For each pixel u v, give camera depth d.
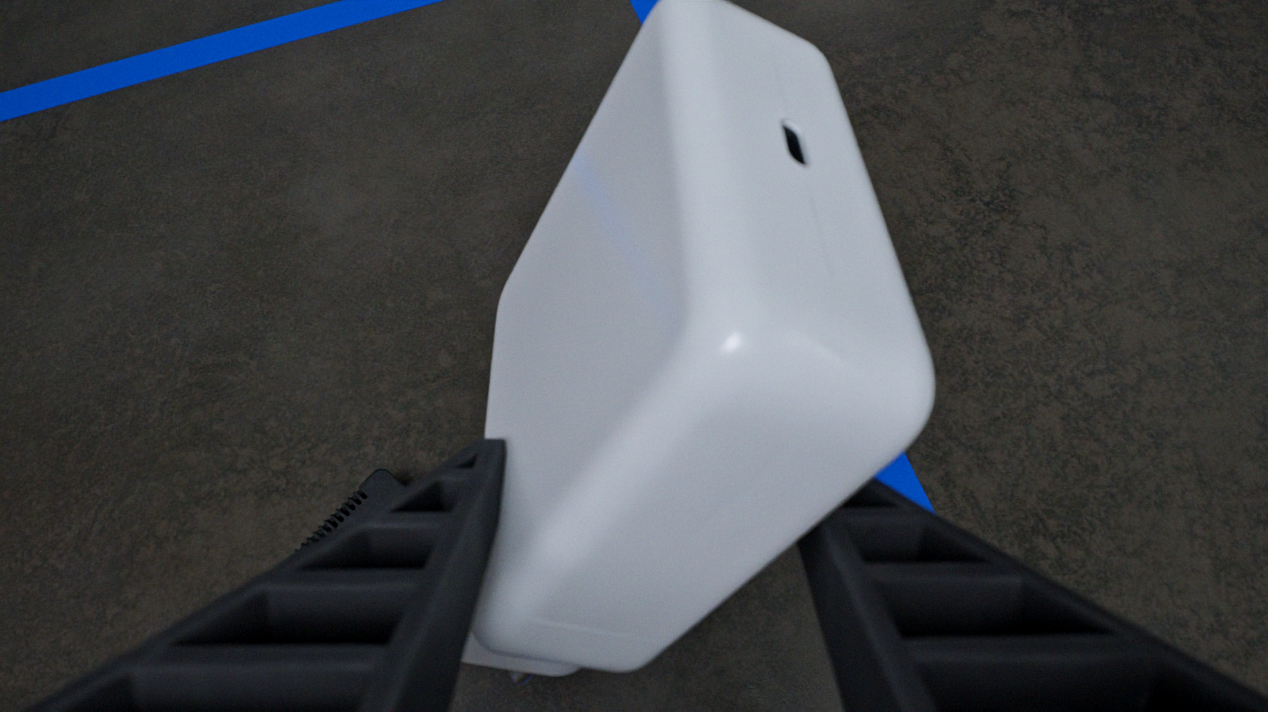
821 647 0.310
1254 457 0.337
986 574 0.089
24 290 0.379
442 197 0.396
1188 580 0.317
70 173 0.406
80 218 0.395
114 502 0.337
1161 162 0.398
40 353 0.365
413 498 0.108
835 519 0.101
